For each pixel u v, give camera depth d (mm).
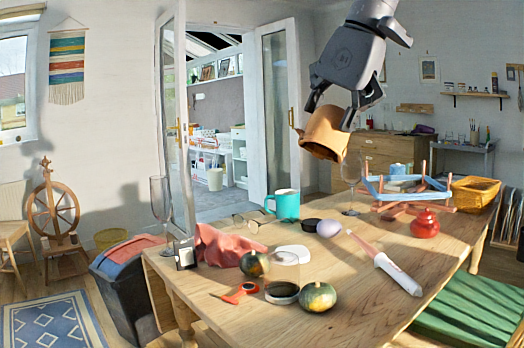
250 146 3751
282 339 495
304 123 3955
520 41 1949
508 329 682
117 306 1270
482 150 2135
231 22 3127
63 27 2084
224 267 762
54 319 1427
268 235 968
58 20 2038
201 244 831
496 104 2301
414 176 1202
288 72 3039
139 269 1325
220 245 789
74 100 2278
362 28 457
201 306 599
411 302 559
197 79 6239
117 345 1331
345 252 822
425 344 747
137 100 2647
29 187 2031
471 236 816
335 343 472
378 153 2790
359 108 485
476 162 2558
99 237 2296
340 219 1073
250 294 646
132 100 2617
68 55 2154
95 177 2485
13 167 1981
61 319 1444
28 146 2058
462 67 2507
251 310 587
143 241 1512
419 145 2565
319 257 805
